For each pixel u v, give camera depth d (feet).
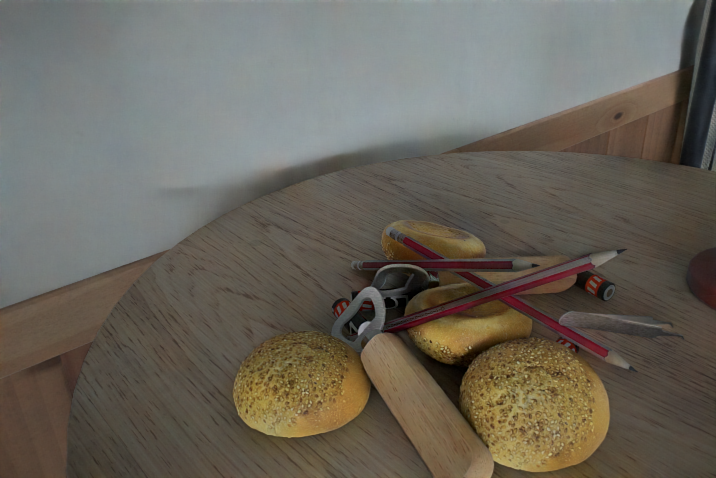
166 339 1.430
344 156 2.777
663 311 1.468
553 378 1.079
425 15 2.814
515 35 3.247
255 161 2.493
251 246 1.806
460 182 2.165
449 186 2.138
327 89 2.603
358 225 1.902
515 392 1.066
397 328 1.264
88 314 2.225
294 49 2.443
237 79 2.330
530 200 2.021
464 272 1.359
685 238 1.771
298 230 1.885
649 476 1.056
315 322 1.471
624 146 4.350
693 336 1.383
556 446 1.036
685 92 4.615
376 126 2.840
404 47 2.796
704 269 1.522
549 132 3.673
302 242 1.818
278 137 2.526
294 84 2.494
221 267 1.706
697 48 4.171
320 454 1.120
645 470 1.068
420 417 1.085
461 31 2.989
